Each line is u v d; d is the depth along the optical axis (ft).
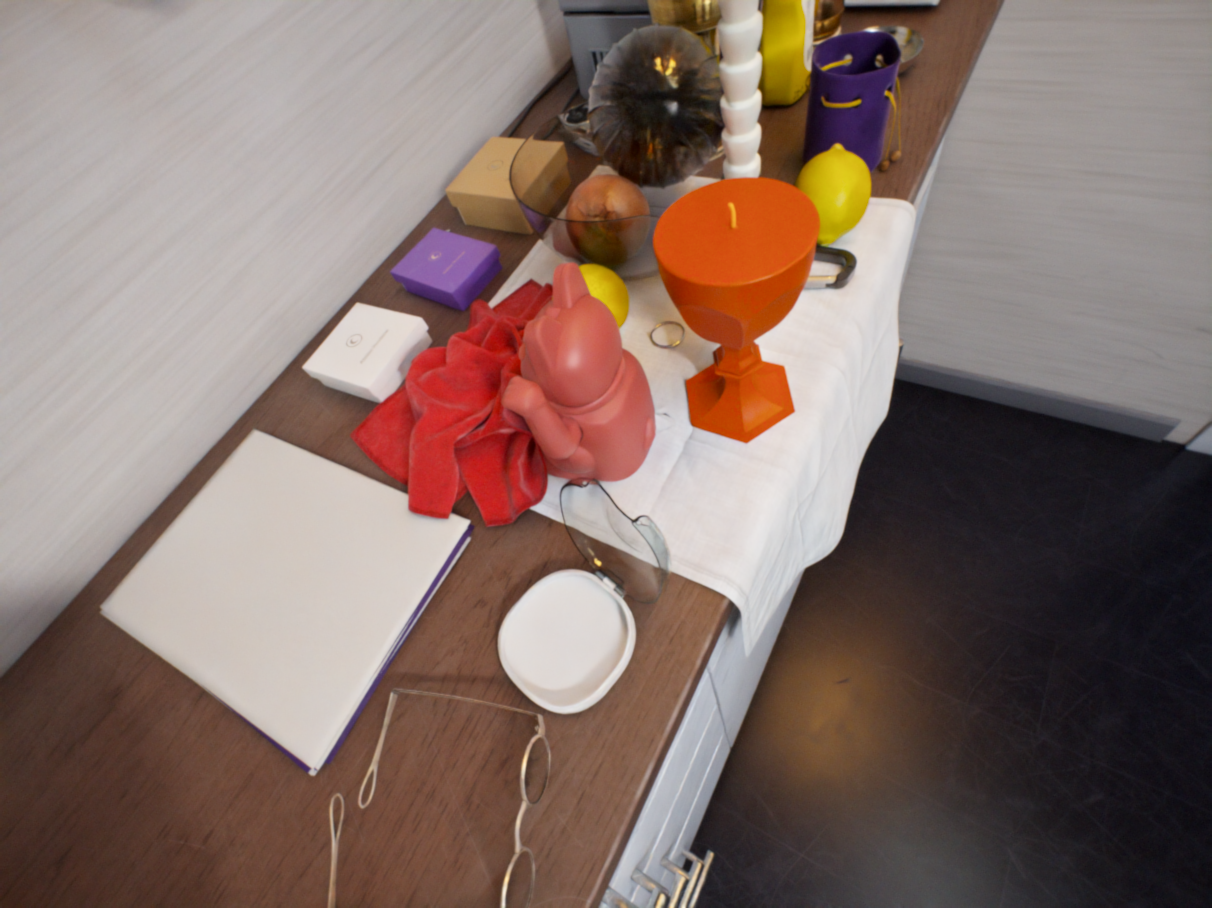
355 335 1.778
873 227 1.654
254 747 1.270
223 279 1.700
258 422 1.813
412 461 1.415
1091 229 3.225
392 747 1.204
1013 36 2.725
